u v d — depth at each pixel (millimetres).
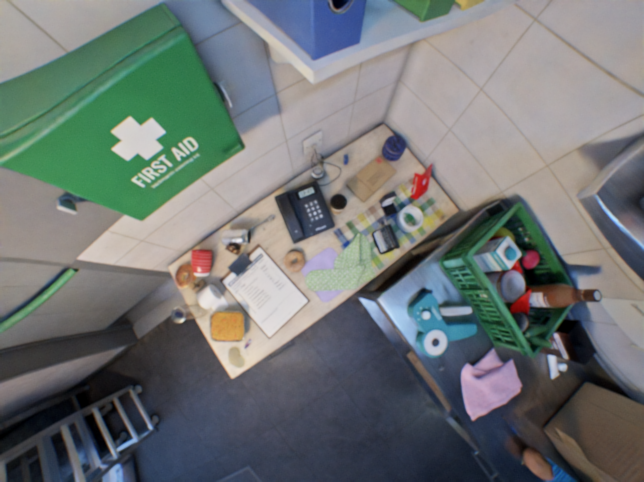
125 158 298
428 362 663
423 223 904
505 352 660
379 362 1492
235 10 253
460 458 1321
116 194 338
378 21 234
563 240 540
